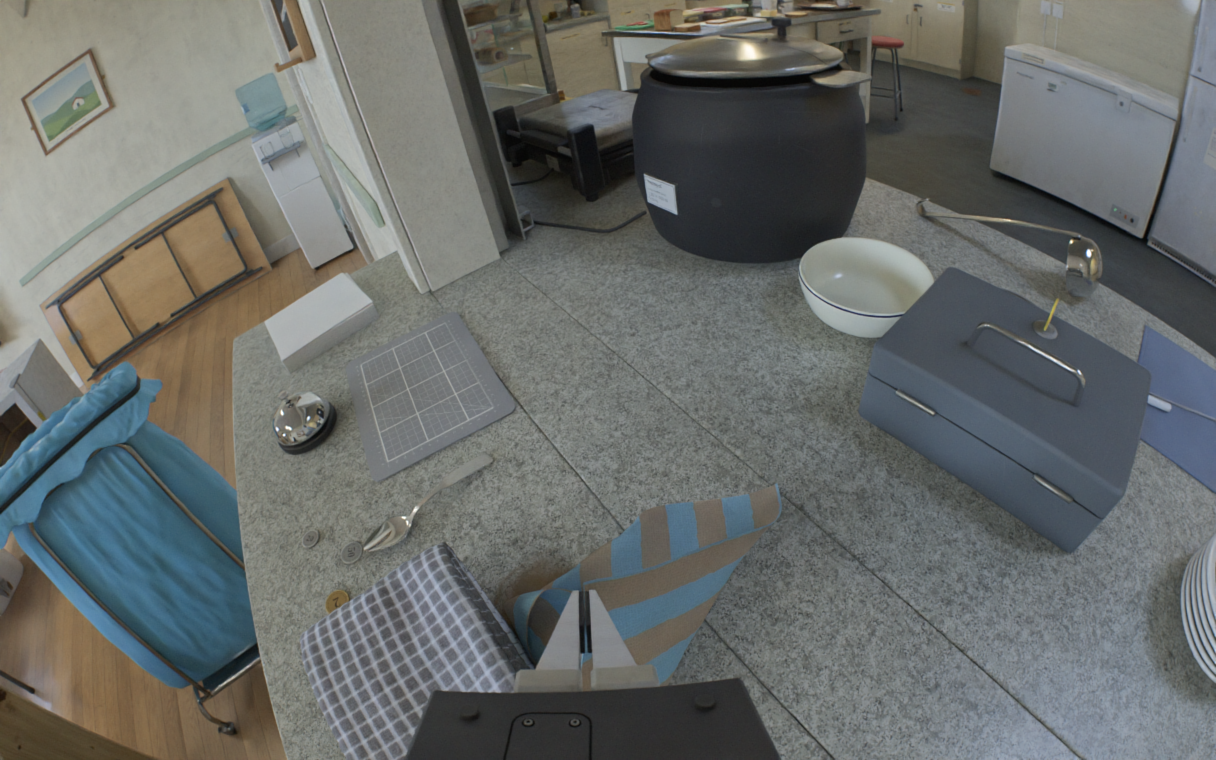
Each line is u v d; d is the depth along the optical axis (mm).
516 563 427
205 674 1015
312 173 2768
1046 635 278
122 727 1025
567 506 462
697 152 567
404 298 785
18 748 480
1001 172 2547
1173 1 1259
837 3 2845
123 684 1149
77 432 722
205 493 968
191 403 2288
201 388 2371
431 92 620
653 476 470
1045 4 2044
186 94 2474
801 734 286
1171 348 421
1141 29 1557
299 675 365
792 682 315
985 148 2937
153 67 2236
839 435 462
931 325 417
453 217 736
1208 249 1494
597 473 483
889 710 281
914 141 3107
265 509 512
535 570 418
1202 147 1304
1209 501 281
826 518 404
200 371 2504
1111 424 296
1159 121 1469
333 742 320
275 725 1084
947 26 4055
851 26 2792
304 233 2924
